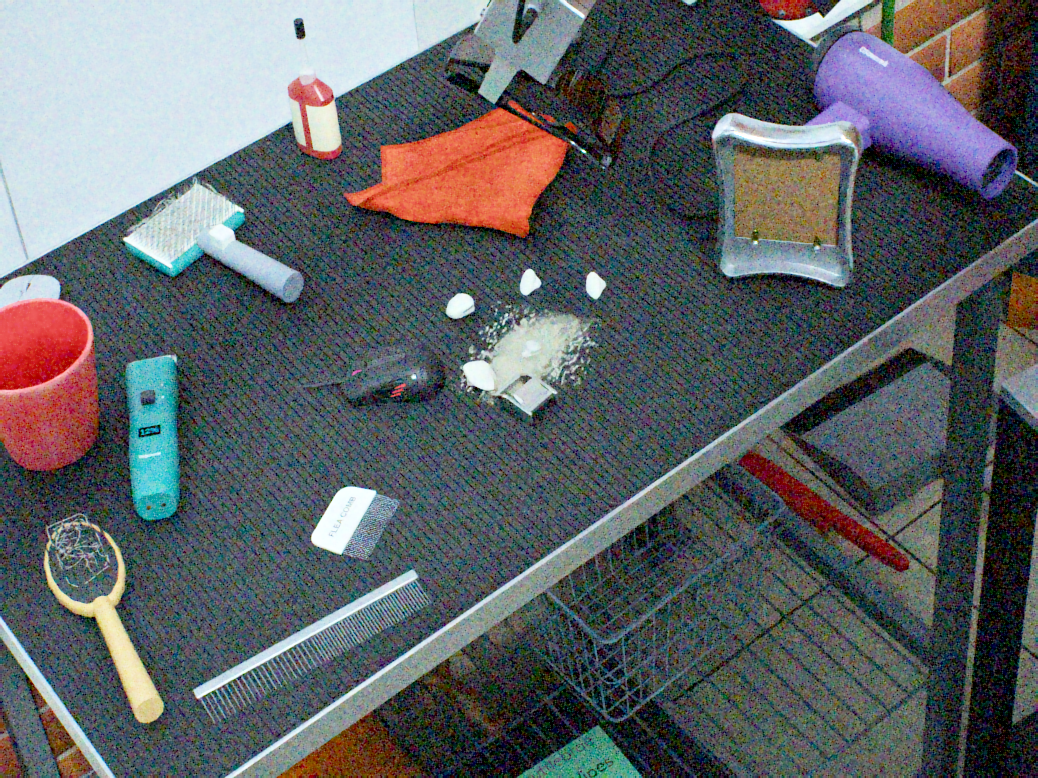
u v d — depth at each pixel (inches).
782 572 101.05
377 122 76.23
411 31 85.45
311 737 56.69
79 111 76.66
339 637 58.46
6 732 82.72
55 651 59.05
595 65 77.31
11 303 69.11
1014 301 111.17
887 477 104.74
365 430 64.56
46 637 59.46
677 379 64.93
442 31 83.53
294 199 73.39
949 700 85.74
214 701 57.23
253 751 55.87
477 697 83.19
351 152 75.11
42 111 75.60
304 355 67.35
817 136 63.83
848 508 103.71
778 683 96.18
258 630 59.02
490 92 60.24
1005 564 74.05
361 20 83.41
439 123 75.84
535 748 92.51
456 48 60.71
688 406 64.02
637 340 66.47
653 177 72.14
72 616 60.02
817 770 81.38
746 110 74.82
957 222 69.25
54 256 72.23
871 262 68.16
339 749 82.30
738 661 97.32
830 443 106.86
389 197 71.87
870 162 71.98
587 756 80.25
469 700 83.09
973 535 79.92
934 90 69.73
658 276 68.62
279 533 61.69
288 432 64.80
